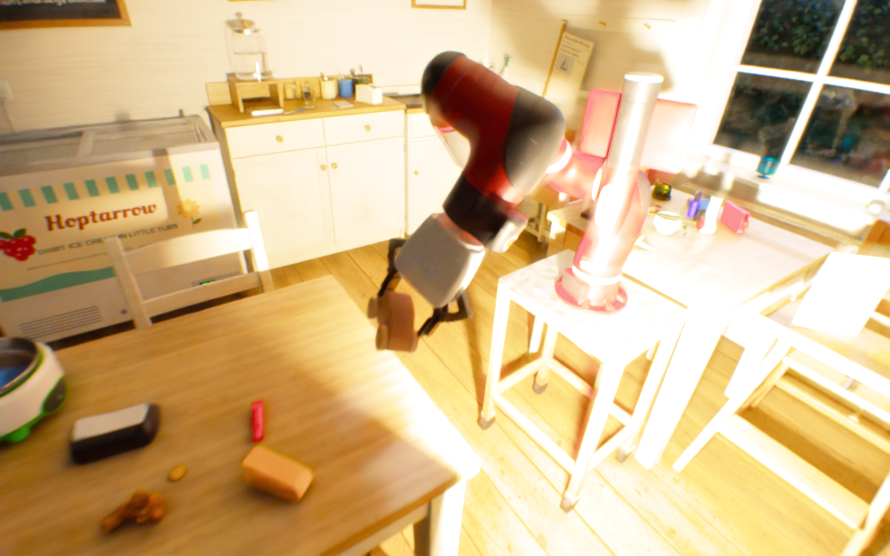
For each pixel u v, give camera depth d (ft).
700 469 5.153
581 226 5.128
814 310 3.426
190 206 6.612
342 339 3.298
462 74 1.692
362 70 9.096
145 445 2.446
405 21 9.210
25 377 2.431
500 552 4.304
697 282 4.143
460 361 6.632
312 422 2.639
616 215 3.650
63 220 5.822
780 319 3.601
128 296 3.689
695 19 6.524
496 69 10.520
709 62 6.563
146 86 7.354
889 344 3.355
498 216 1.735
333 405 2.757
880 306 4.223
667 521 4.608
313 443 2.513
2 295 5.817
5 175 5.288
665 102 3.263
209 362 3.041
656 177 7.731
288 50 8.275
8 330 6.038
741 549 4.376
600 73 8.148
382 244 9.726
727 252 4.687
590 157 3.916
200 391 2.813
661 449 4.993
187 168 6.356
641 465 5.183
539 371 5.924
